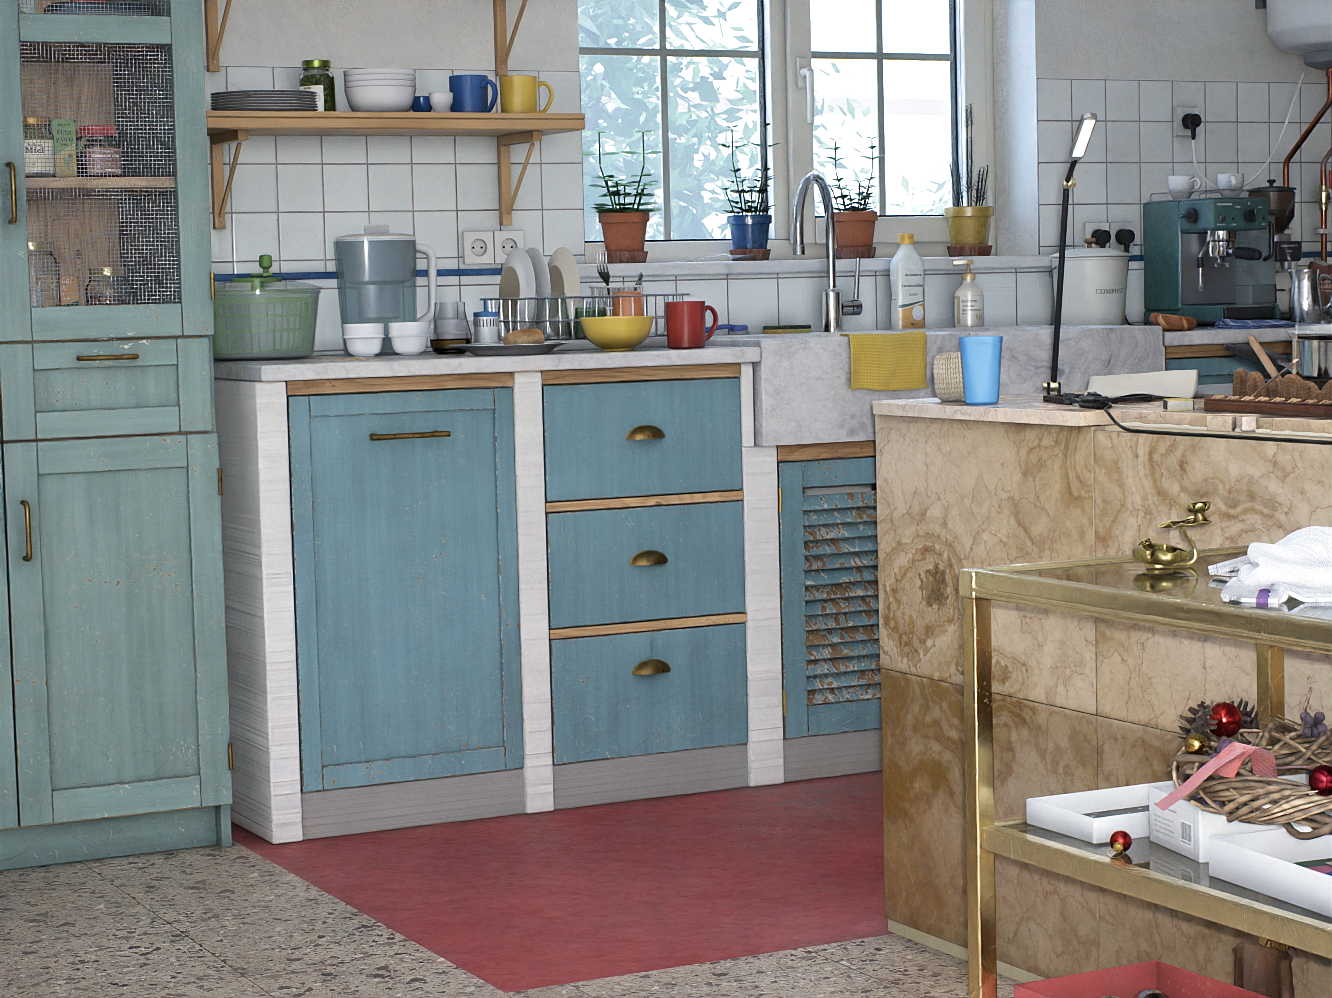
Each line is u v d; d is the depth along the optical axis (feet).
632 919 14.338
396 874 15.598
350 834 16.791
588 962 13.443
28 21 15.584
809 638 18.175
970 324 20.573
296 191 18.328
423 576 16.889
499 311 18.659
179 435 16.136
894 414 13.449
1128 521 11.866
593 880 15.310
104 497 15.976
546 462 17.206
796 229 19.358
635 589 17.543
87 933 14.323
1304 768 9.682
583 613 17.383
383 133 18.292
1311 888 8.458
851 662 18.344
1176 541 11.567
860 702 18.371
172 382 16.123
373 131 18.041
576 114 18.393
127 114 17.418
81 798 15.992
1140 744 11.879
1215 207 20.469
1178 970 10.113
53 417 15.784
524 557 17.171
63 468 15.829
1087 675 12.203
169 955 13.798
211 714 16.322
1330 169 22.375
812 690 18.203
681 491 17.654
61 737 15.943
